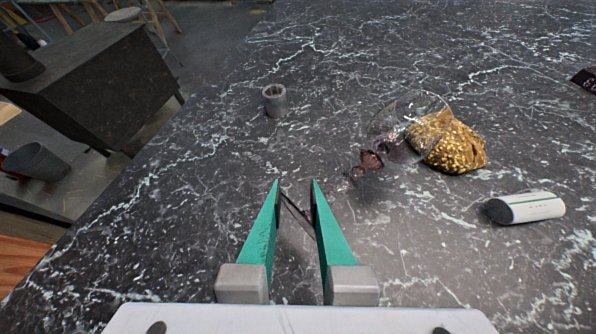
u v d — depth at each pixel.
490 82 0.404
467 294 0.216
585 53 0.427
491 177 0.289
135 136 1.748
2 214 0.696
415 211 0.272
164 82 1.535
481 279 0.223
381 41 0.539
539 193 0.242
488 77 0.414
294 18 0.684
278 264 0.251
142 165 0.369
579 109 0.344
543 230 0.244
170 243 0.280
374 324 0.067
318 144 0.356
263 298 0.084
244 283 0.081
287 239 0.268
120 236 0.294
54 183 1.530
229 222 0.289
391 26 0.582
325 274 0.098
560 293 0.209
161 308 0.073
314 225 0.144
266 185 0.319
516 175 0.287
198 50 2.586
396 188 0.294
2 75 0.967
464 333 0.065
